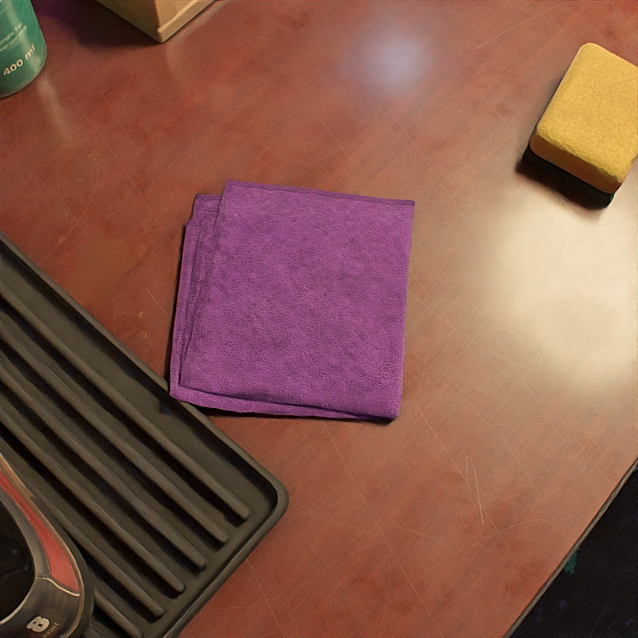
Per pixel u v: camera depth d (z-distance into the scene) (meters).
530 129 0.562
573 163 0.527
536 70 0.577
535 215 0.543
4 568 0.435
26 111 0.559
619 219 0.544
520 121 0.564
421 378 0.510
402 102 0.565
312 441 0.497
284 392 0.496
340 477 0.491
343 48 0.578
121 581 0.460
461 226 0.539
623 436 0.502
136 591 0.458
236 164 0.548
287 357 0.503
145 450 0.489
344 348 0.505
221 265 0.518
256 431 0.498
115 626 0.459
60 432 0.483
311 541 0.480
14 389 0.490
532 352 0.516
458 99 0.567
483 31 0.586
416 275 0.528
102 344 0.506
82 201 0.538
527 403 0.507
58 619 0.399
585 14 0.596
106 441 0.490
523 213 0.543
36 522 0.423
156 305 0.519
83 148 0.550
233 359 0.501
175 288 0.522
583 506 0.489
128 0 0.550
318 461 0.494
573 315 0.524
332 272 0.519
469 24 0.588
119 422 0.493
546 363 0.514
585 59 0.539
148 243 0.531
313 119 0.559
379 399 0.496
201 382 0.493
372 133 0.557
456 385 0.509
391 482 0.491
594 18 0.595
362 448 0.497
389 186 0.546
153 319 0.516
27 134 0.553
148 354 0.510
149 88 0.565
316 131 0.557
